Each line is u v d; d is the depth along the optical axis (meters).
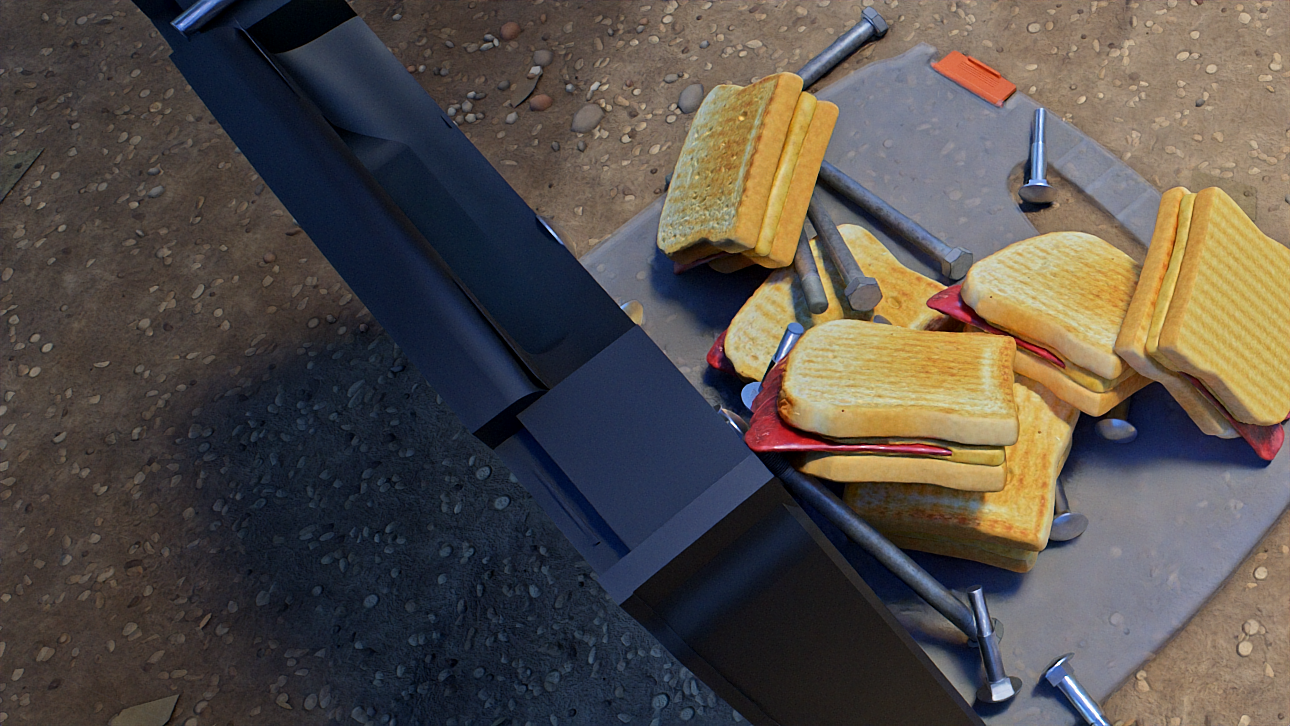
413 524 0.951
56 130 1.116
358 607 0.928
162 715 0.904
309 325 1.023
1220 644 0.879
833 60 1.082
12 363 1.026
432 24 1.138
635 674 0.896
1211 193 0.866
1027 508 0.850
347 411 0.991
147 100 1.123
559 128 1.085
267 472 0.975
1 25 1.167
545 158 1.074
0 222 1.081
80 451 0.991
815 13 1.117
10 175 1.098
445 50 1.125
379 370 1.003
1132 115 1.055
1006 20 1.102
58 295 1.049
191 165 1.093
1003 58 1.086
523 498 0.953
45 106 1.127
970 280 0.880
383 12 1.147
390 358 1.007
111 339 1.029
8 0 1.179
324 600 0.931
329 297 1.033
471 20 1.137
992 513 0.845
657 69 1.103
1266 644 0.877
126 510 0.969
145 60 1.141
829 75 1.090
